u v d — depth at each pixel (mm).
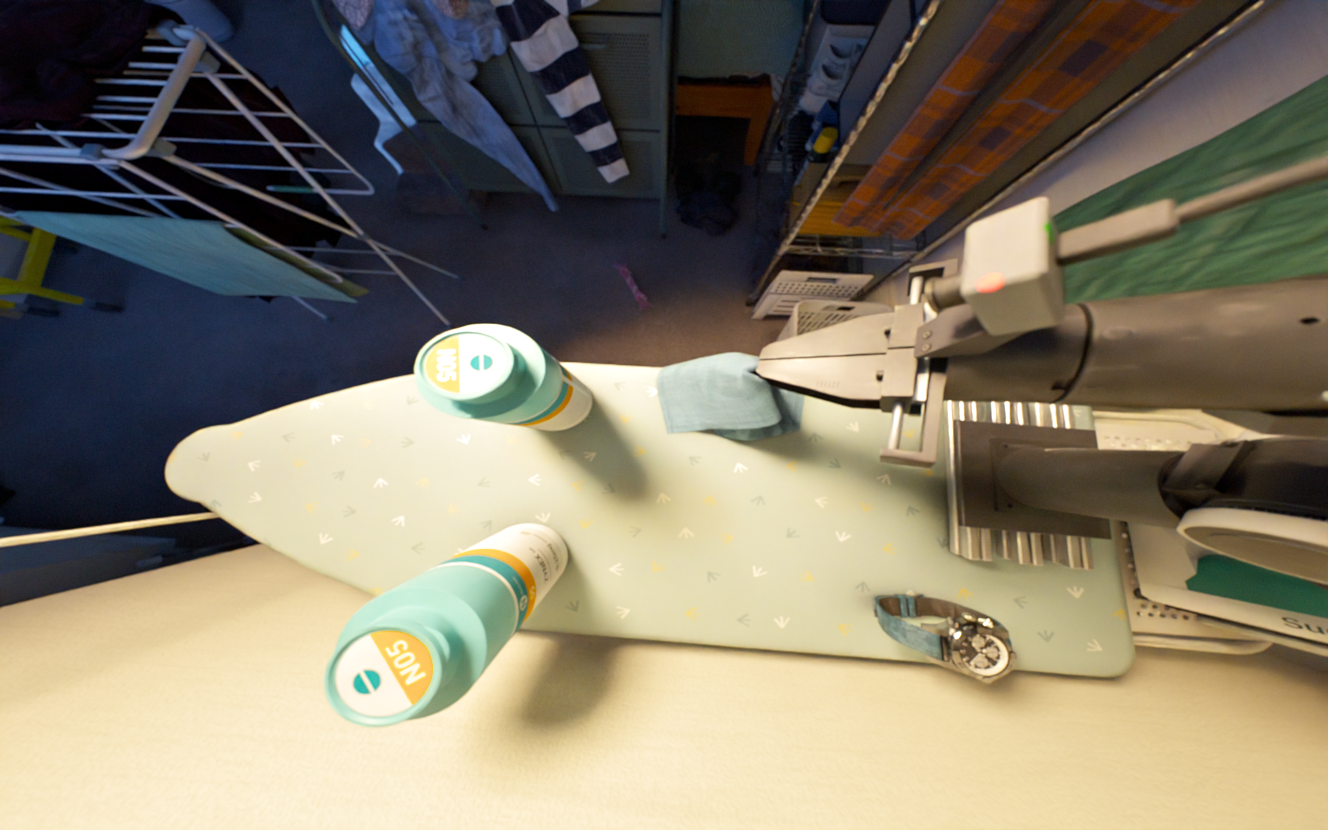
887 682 270
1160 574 279
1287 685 301
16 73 477
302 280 806
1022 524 263
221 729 192
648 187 1136
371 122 1484
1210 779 201
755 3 916
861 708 240
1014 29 404
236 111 700
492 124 908
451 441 308
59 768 166
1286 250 329
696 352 1230
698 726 215
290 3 1656
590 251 1329
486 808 160
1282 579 230
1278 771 210
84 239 686
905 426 307
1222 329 94
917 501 293
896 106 539
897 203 679
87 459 1165
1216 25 414
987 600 275
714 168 1220
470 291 1295
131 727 190
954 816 170
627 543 287
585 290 1291
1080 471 218
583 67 754
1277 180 63
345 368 1230
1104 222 81
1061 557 269
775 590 278
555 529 290
